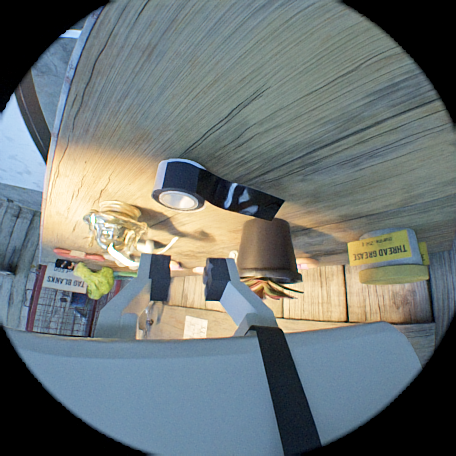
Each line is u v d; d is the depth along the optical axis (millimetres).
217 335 747
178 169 165
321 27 77
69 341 56
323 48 86
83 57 94
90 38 85
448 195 185
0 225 2451
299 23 77
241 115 127
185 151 163
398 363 75
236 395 57
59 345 54
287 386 58
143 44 89
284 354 68
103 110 127
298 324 550
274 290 239
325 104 114
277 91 110
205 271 116
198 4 73
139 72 103
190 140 151
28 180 444
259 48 89
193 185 166
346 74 96
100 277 871
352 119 121
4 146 323
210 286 102
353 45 82
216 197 183
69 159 179
